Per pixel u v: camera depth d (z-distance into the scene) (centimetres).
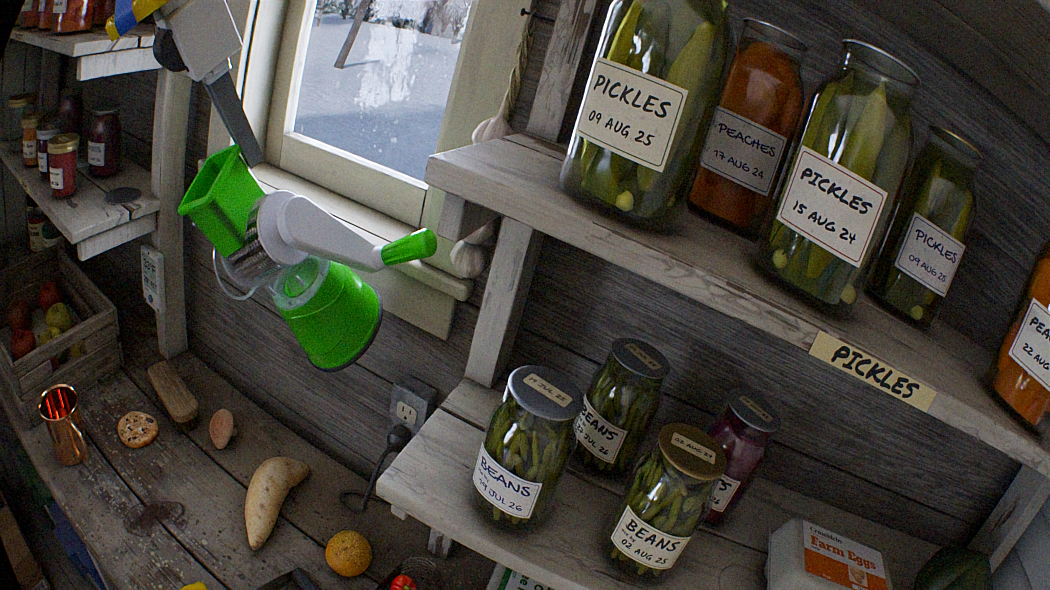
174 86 67.9
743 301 30.5
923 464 58.1
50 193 61.4
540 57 58.3
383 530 77.6
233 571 59.6
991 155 43.8
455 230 37.1
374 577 69.5
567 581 42.3
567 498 51.2
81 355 68.0
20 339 61.2
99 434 64.9
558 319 68.3
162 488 64.4
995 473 54.2
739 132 39.7
